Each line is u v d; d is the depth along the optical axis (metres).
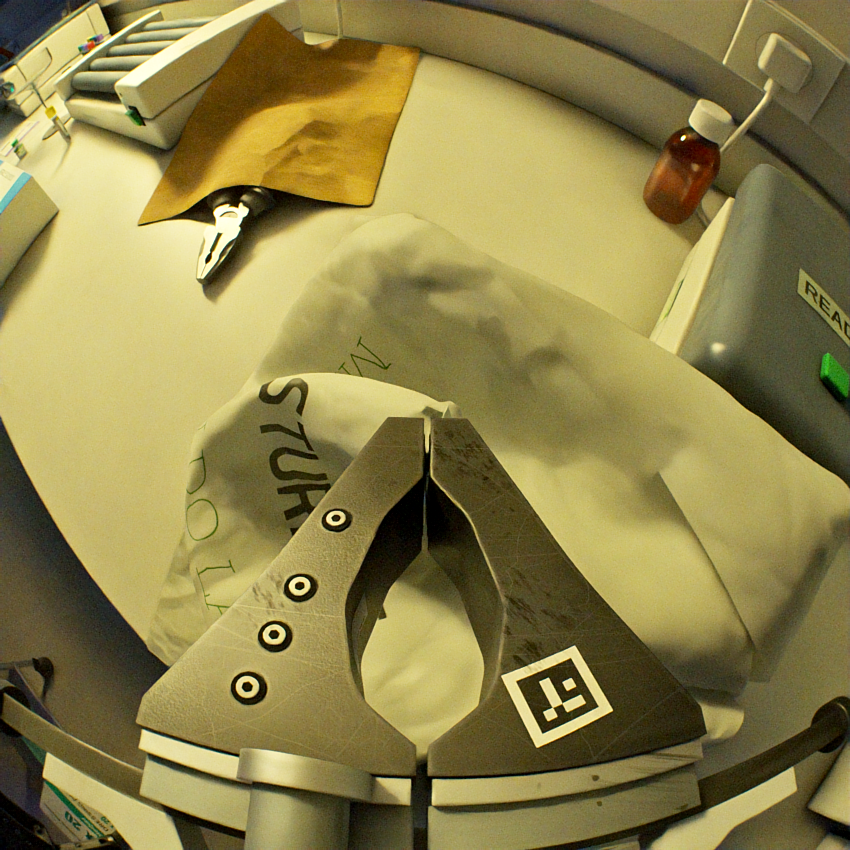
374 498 0.084
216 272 0.287
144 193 0.328
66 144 0.387
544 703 0.052
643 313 0.282
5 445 1.175
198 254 0.286
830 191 0.237
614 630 0.061
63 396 0.266
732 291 0.146
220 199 0.292
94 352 0.277
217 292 0.288
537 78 0.353
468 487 0.087
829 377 0.124
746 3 0.128
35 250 0.319
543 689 0.053
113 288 0.294
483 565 0.075
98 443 0.255
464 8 0.308
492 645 0.072
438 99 0.356
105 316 0.286
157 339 0.278
